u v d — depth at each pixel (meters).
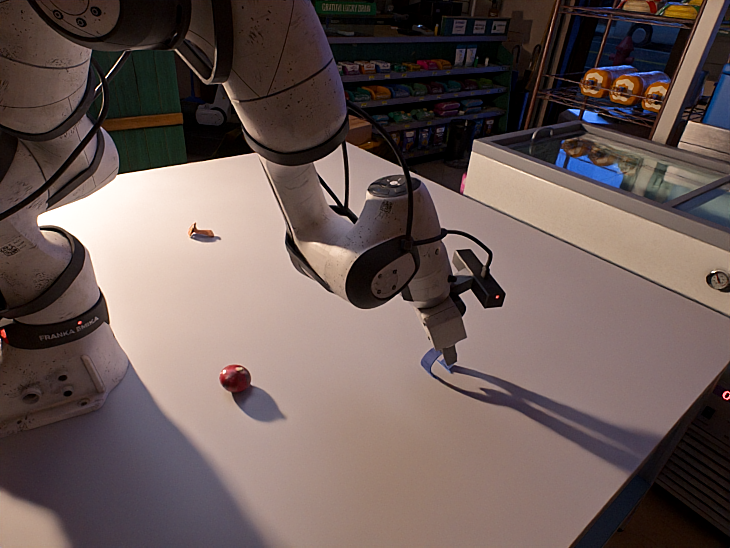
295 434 0.705
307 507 0.612
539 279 1.131
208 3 0.398
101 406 0.720
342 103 0.482
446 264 0.682
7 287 0.622
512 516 0.624
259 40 0.409
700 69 1.665
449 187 3.556
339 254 0.601
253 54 0.415
